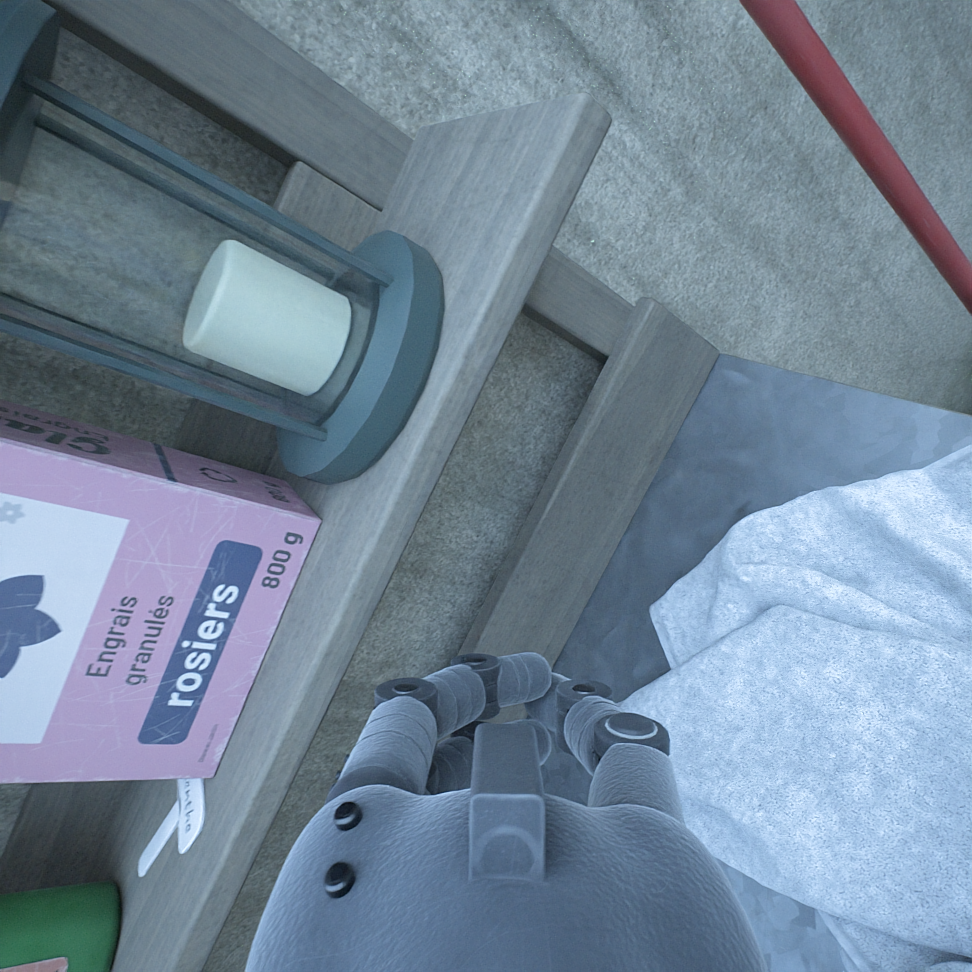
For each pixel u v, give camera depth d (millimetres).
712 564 454
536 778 121
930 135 688
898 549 362
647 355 472
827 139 605
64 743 254
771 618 394
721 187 557
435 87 399
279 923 125
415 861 124
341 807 140
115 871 366
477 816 115
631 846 135
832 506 393
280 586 286
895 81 625
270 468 362
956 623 342
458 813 134
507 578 489
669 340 478
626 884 123
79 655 247
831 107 446
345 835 136
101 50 291
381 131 332
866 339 774
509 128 261
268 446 364
